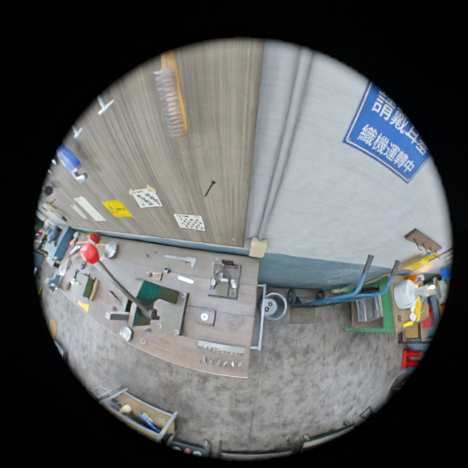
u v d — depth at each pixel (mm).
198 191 347
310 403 804
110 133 150
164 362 1015
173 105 110
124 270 668
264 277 1180
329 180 282
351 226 417
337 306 1413
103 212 449
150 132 180
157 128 175
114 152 200
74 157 136
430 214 198
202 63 76
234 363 494
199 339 536
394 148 130
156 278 654
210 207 405
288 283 1309
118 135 163
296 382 974
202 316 561
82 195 322
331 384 905
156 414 572
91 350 814
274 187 322
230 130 193
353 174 241
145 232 604
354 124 137
